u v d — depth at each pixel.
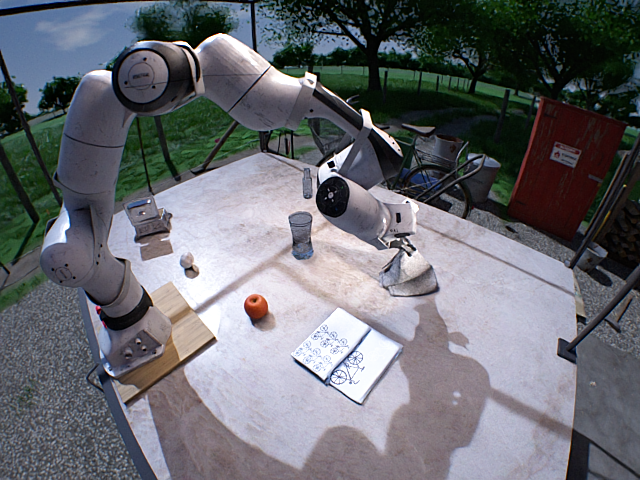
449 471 0.339
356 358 0.555
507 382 0.469
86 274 0.316
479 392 0.462
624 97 18.058
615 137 1.511
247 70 0.325
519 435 0.367
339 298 0.710
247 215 1.061
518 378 0.472
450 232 0.962
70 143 0.267
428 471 0.345
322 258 0.846
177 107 0.326
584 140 1.735
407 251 0.603
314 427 0.430
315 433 0.420
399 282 0.719
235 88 0.333
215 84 0.325
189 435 0.393
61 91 28.932
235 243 0.908
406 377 0.514
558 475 0.283
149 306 0.524
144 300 0.501
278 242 0.914
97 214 0.378
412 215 0.497
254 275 0.780
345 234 0.951
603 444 0.738
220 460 0.362
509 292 0.697
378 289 0.735
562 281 0.714
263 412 0.452
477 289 0.717
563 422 0.363
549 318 0.598
